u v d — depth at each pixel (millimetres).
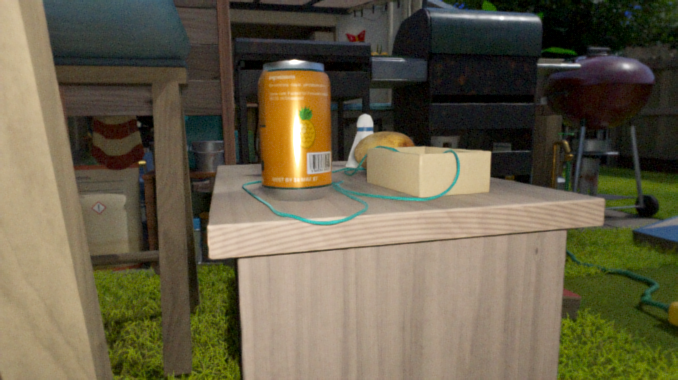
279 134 373
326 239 321
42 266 292
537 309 405
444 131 2708
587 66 2455
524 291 398
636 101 2417
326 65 2048
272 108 373
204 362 1069
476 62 2182
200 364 1093
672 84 4771
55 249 290
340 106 2435
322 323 352
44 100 264
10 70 247
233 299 1501
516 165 2327
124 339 1228
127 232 1801
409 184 414
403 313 369
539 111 6985
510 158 2311
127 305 1463
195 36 1715
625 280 1628
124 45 858
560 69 2358
